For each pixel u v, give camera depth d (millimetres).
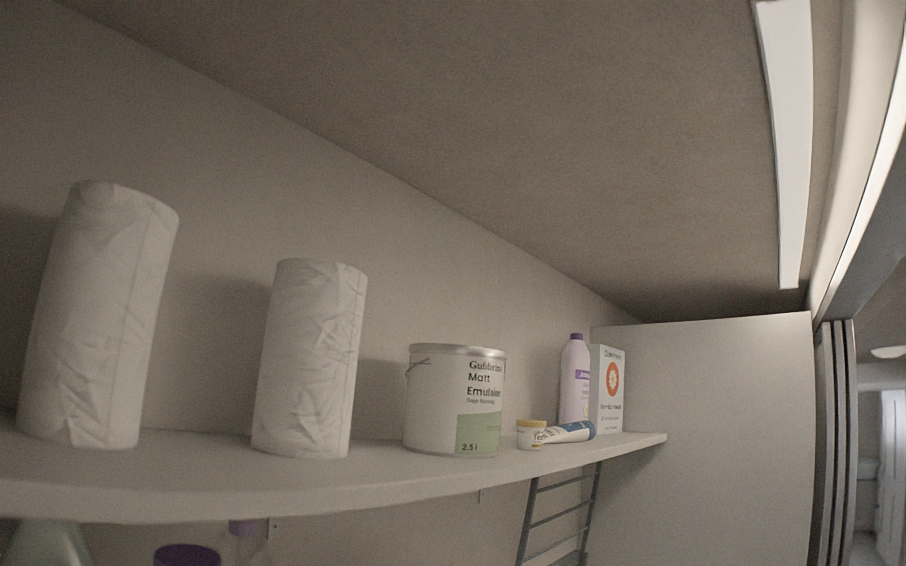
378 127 655
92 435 281
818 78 413
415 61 507
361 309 536
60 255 295
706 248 1001
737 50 410
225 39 468
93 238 305
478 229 1003
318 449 450
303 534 574
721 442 1074
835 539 764
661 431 1196
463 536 844
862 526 4253
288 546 551
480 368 623
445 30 453
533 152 688
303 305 480
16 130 345
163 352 468
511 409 1029
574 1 393
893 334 1920
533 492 939
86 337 290
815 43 366
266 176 606
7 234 338
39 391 264
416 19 439
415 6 421
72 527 289
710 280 1250
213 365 516
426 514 772
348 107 608
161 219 357
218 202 545
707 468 1077
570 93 537
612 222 919
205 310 517
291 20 443
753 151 589
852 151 426
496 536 931
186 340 493
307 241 652
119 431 304
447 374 614
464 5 415
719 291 1359
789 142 503
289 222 630
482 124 627
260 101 597
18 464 189
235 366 540
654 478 1165
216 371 518
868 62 289
